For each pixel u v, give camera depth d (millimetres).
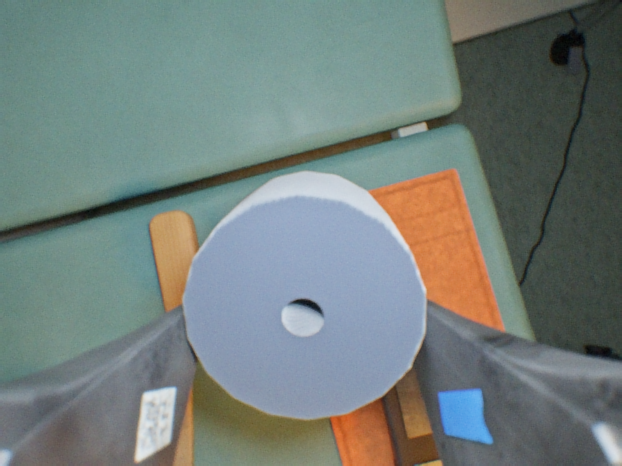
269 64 394
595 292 1012
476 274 396
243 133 401
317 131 406
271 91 397
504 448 79
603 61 1059
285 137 404
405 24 396
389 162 407
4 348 392
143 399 95
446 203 402
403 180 405
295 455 384
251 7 386
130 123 394
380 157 407
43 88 385
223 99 396
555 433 63
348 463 381
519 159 1038
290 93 399
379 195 402
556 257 1019
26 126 389
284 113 401
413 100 407
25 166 393
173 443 115
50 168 395
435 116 422
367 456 382
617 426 52
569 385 61
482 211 403
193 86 393
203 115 397
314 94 400
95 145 394
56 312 394
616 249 1021
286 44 392
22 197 397
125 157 398
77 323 394
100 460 76
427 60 402
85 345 392
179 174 405
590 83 1055
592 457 56
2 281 397
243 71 393
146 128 395
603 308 1009
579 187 1033
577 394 59
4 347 392
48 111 388
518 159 1038
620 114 1048
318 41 394
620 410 52
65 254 399
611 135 1044
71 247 399
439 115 422
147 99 392
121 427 84
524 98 1051
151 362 99
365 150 411
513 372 74
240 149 403
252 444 385
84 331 393
